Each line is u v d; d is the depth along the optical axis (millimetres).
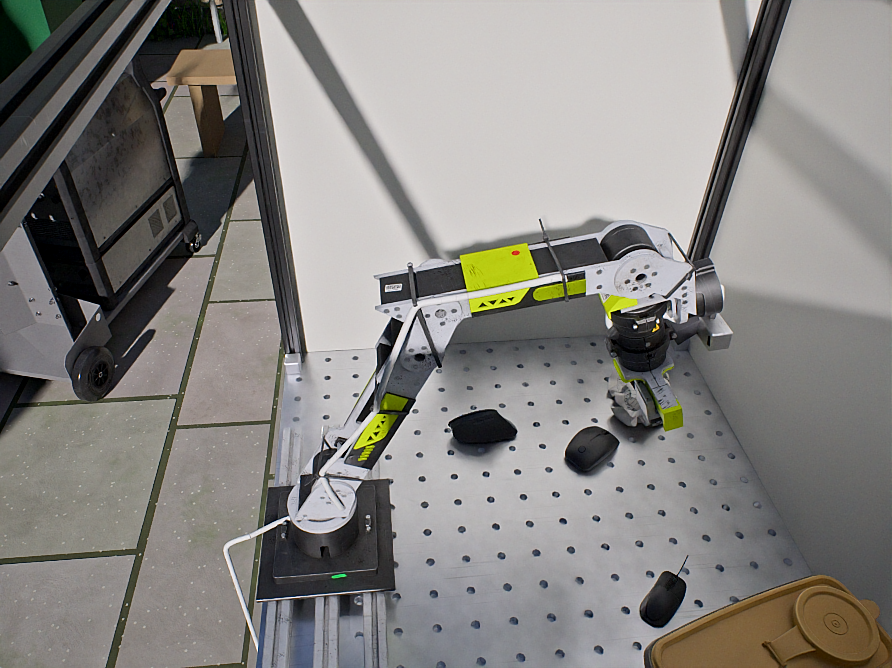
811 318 979
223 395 2357
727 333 766
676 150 1152
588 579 996
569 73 1047
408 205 1165
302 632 929
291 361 1293
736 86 1087
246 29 930
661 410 767
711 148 1156
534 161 1137
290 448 1137
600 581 994
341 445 902
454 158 1118
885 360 839
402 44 993
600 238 744
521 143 1114
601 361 1356
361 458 849
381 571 960
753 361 1138
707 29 1026
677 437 1204
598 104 1084
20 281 2319
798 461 1028
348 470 868
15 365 2273
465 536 1046
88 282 2456
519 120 1088
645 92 1080
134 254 2590
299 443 1139
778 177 1039
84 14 431
